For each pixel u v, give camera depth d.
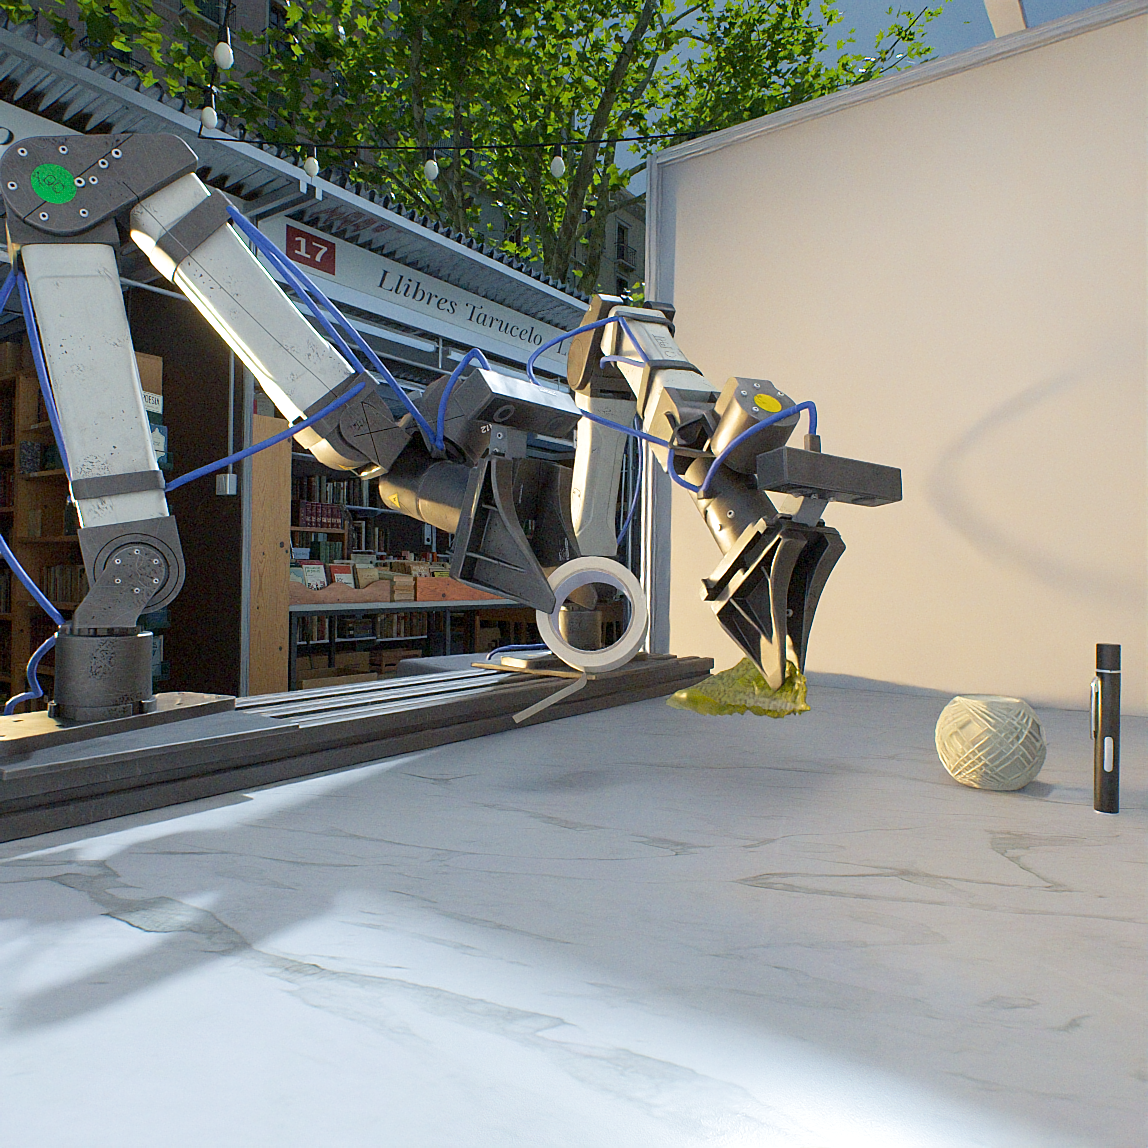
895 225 1.171
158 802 0.559
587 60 10.928
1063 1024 0.306
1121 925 0.394
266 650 3.661
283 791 0.608
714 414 0.712
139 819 0.536
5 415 4.454
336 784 0.630
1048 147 1.060
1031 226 1.070
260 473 3.628
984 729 0.632
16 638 4.203
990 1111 0.255
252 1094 0.258
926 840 0.517
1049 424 1.056
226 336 0.645
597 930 0.380
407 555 5.447
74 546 4.380
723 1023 0.303
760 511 0.673
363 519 7.556
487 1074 0.270
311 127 10.084
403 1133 0.241
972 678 1.106
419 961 0.347
